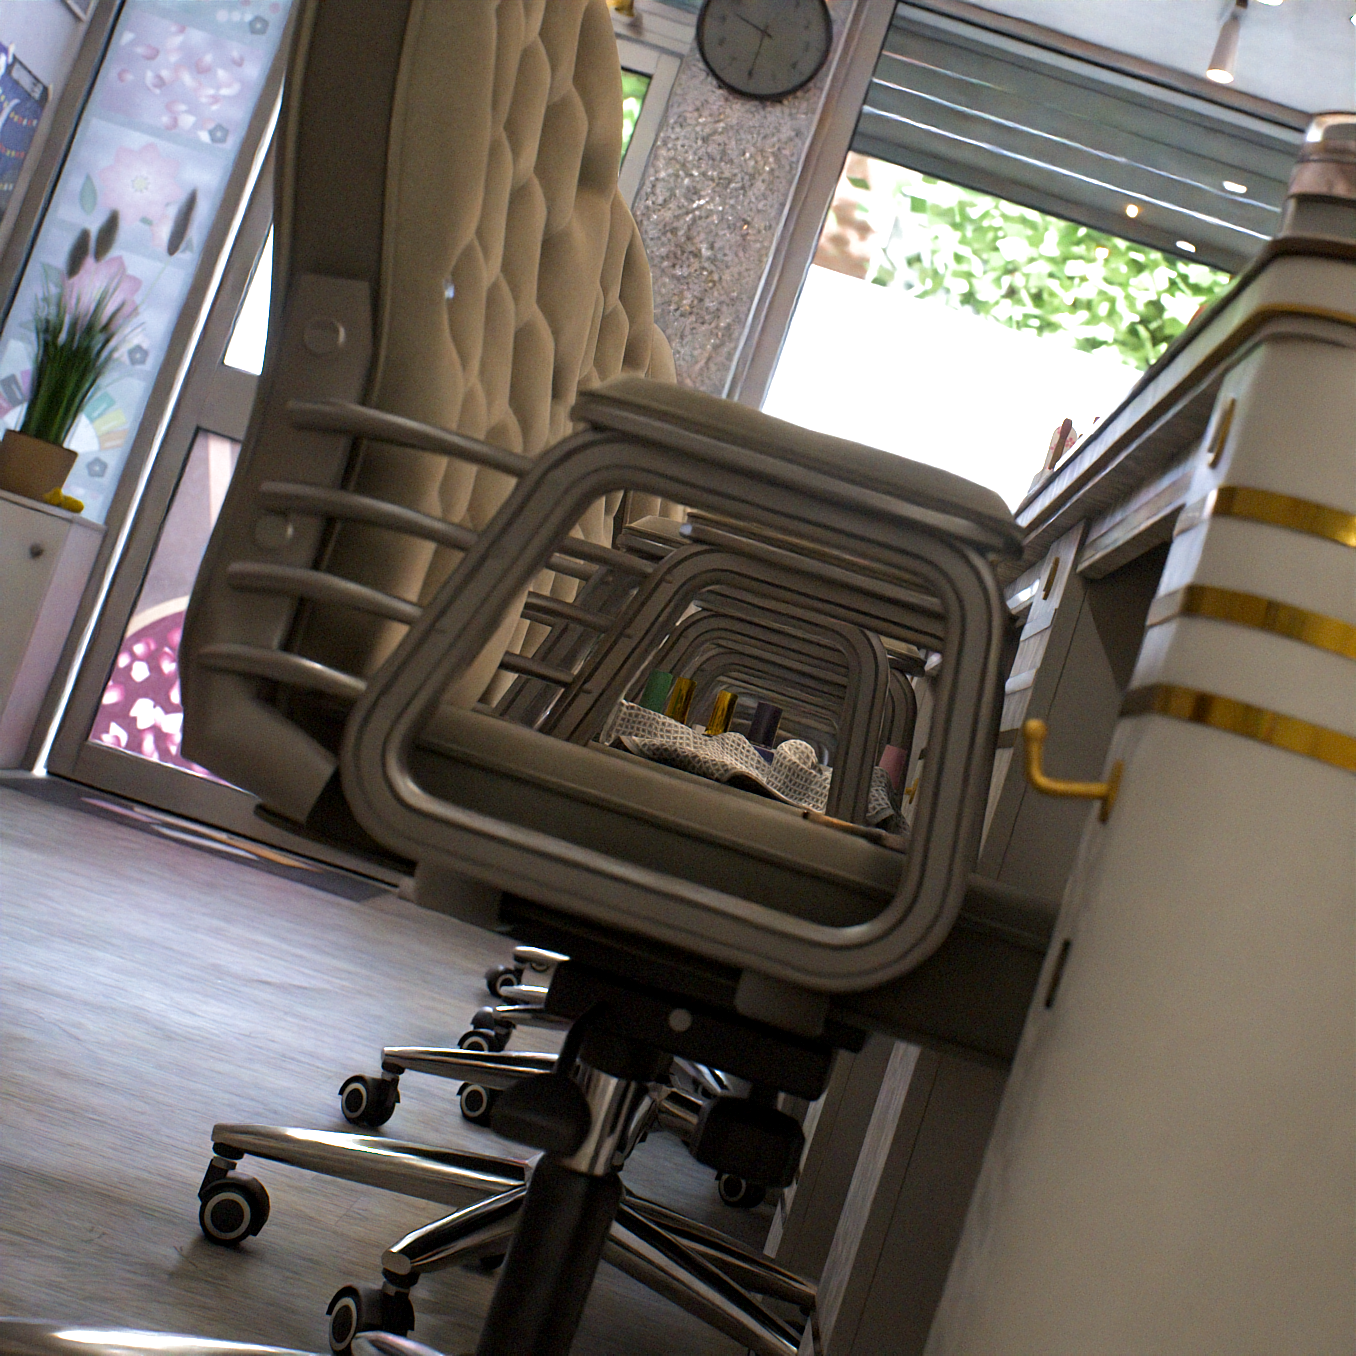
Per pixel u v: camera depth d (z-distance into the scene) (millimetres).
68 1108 2786
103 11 7082
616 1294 2750
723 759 2442
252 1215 2406
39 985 3515
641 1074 1591
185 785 6860
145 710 6899
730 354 6874
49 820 5741
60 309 6758
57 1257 2179
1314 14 6403
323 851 6851
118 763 6861
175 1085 3116
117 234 6812
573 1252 1571
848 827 1556
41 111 6920
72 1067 3020
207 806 6855
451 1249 2188
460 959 5637
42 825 5588
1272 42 6696
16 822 5478
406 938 5709
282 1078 3408
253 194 7064
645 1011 1573
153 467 6964
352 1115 3242
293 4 7103
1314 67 6780
